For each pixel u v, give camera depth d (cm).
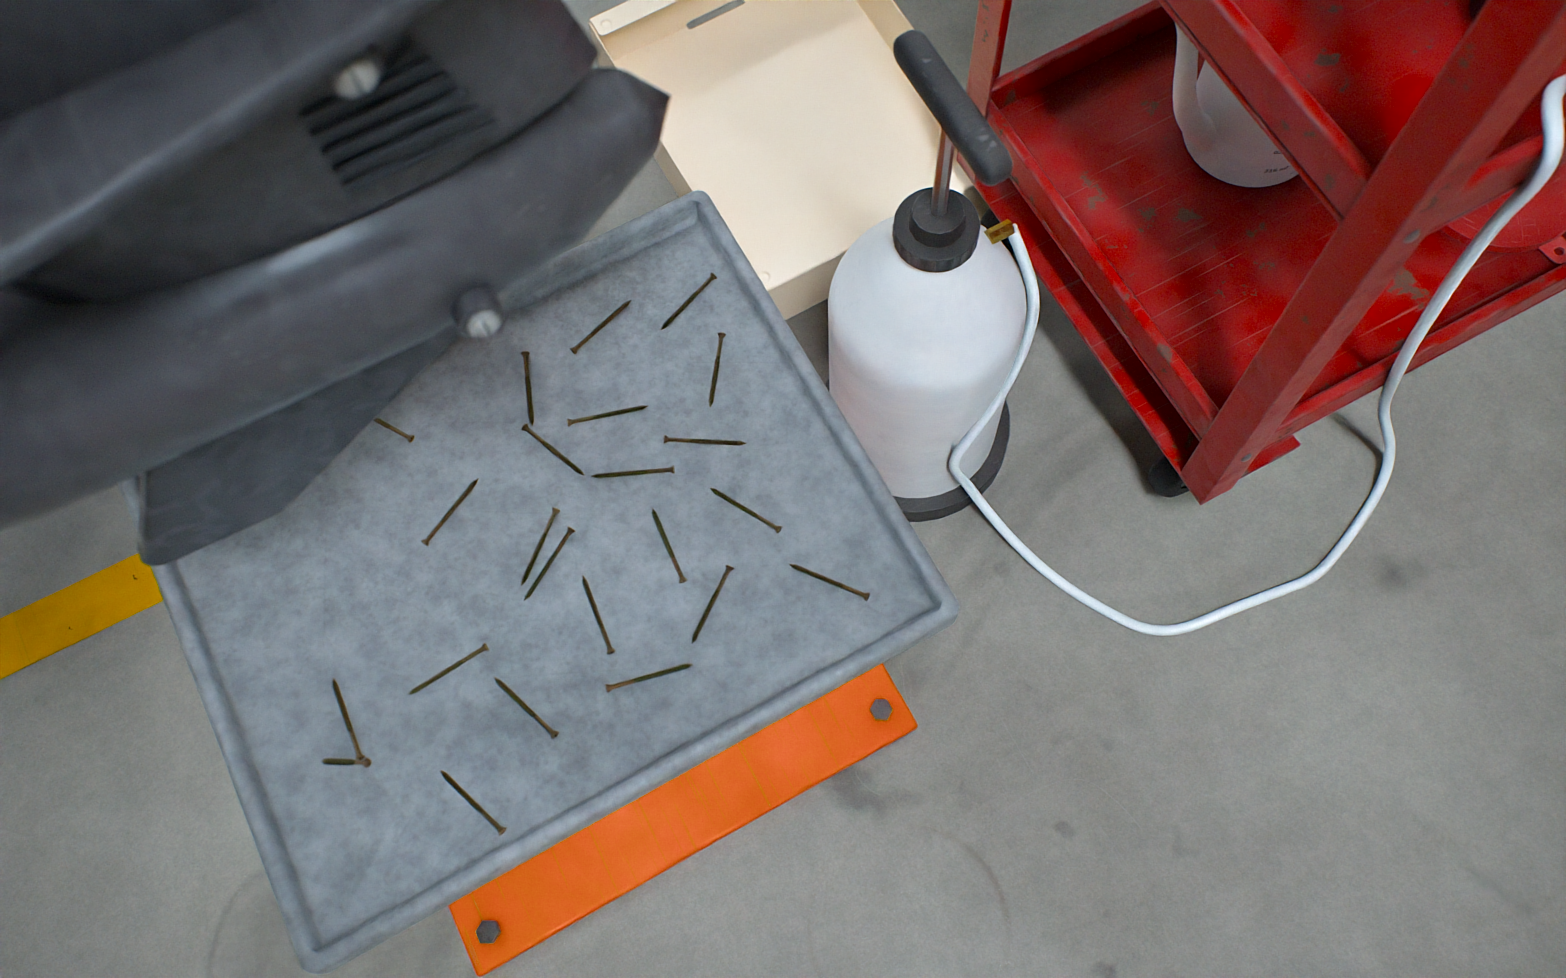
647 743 90.0
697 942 124.0
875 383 114.0
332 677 92.4
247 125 46.5
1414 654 131.5
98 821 130.0
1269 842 125.6
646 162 67.8
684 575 94.2
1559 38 67.0
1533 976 121.1
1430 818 126.0
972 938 123.4
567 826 86.5
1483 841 125.2
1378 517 136.6
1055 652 132.6
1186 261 125.2
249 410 63.6
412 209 61.3
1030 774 128.4
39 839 129.6
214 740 132.3
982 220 142.9
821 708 130.1
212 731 132.7
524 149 62.7
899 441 122.9
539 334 101.5
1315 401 115.3
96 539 140.3
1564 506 136.4
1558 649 131.3
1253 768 128.0
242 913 126.4
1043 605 134.4
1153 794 127.4
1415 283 123.5
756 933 124.1
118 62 46.0
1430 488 137.5
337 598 94.4
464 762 90.0
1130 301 119.4
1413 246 85.6
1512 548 135.0
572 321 101.8
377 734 90.9
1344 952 122.1
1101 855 125.6
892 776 128.8
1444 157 75.2
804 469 96.8
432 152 57.7
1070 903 124.2
